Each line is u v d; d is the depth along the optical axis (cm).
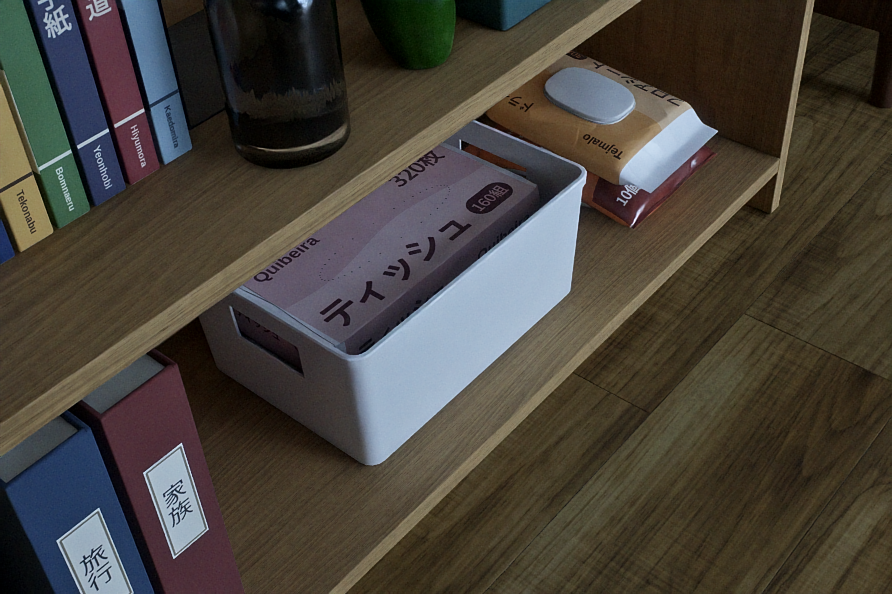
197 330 93.3
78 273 55.1
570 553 83.5
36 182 56.2
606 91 100.2
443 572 82.8
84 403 52.5
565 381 96.2
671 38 107.6
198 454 58.2
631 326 100.7
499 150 92.0
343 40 70.4
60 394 49.9
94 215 58.4
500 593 81.3
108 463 54.6
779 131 105.3
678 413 93.0
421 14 63.7
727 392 94.4
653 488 87.5
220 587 64.6
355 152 61.5
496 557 83.5
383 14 63.9
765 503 85.9
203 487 59.6
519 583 81.8
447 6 64.2
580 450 90.6
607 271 96.3
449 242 84.4
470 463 82.5
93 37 54.6
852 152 118.2
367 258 83.5
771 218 110.9
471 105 65.3
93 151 57.3
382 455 81.2
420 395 81.6
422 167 91.5
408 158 62.6
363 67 67.9
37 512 51.0
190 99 65.9
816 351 97.4
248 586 74.9
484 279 81.3
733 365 96.6
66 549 53.4
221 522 62.1
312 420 82.9
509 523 85.7
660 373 96.3
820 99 125.7
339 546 76.9
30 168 54.9
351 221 86.8
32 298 53.9
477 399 86.2
